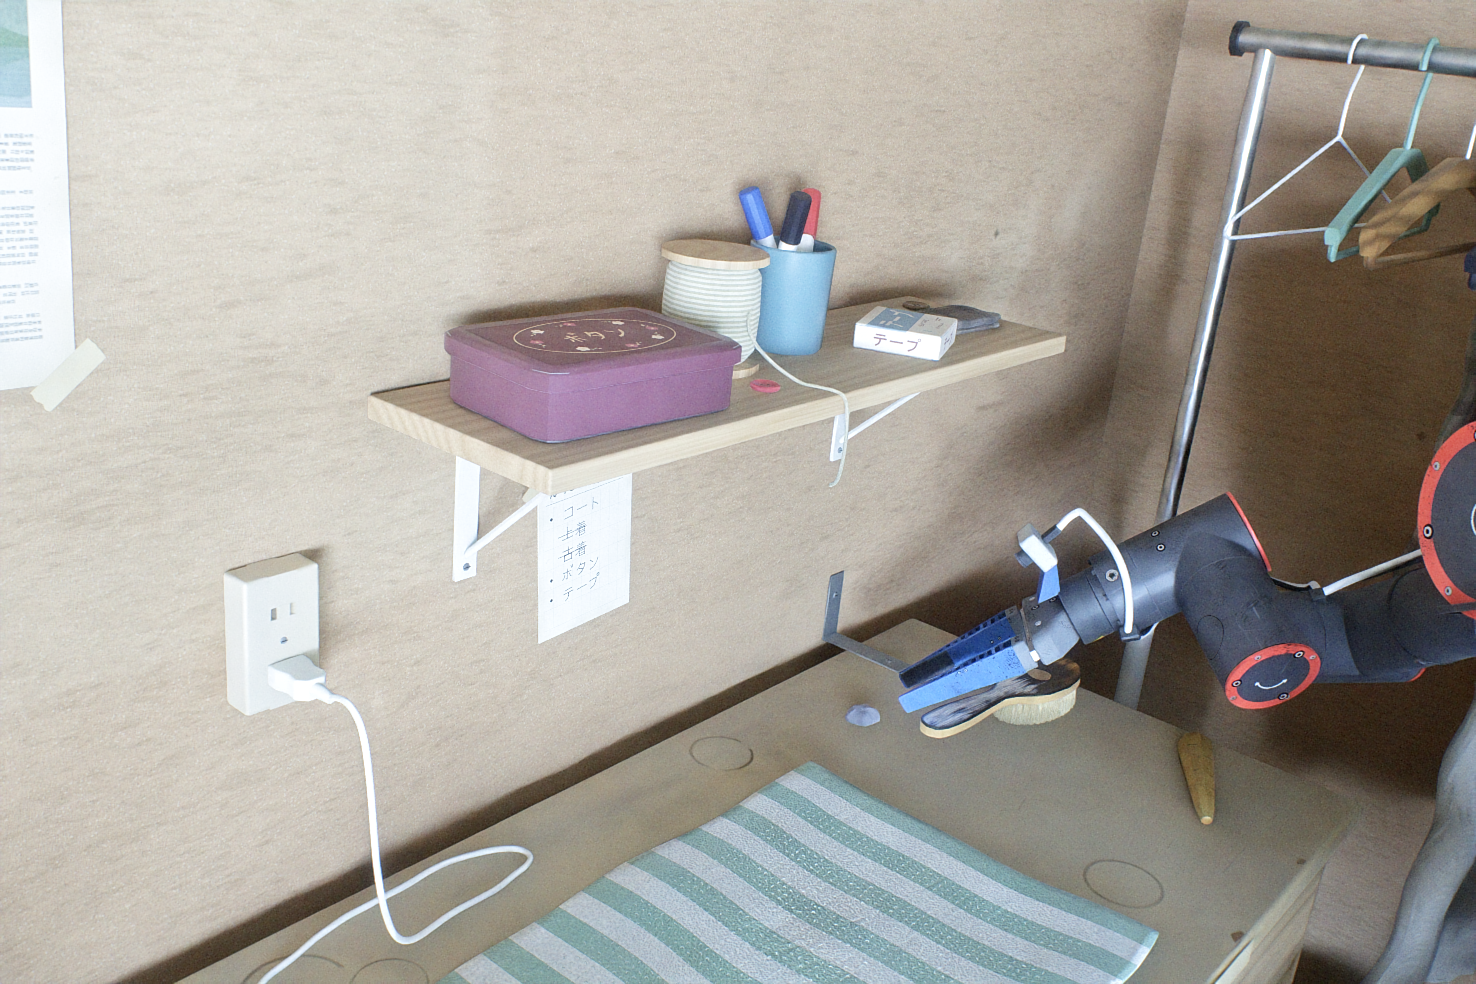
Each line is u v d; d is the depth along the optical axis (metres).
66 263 0.760
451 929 0.997
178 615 0.881
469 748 1.124
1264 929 1.105
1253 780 1.305
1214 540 1.217
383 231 0.915
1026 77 1.488
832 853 1.115
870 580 1.546
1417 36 1.579
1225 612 1.167
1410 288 1.637
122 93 0.759
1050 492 1.847
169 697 0.893
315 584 0.924
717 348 0.950
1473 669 1.677
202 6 0.778
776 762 1.254
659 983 0.953
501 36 0.942
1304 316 1.722
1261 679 1.151
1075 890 1.114
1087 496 1.946
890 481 1.516
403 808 1.086
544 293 1.042
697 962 0.977
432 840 1.122
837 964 0.989
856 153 1.293
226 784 0.948
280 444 0.902
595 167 1.044
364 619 0.999
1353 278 1.676
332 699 0.888
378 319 0.932
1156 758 1.326
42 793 0.844
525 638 1.137
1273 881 1.152
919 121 1.357
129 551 0.842
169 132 0.785
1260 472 1.797
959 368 1.179
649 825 1.142
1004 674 1.268
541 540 1.115
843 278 1.335
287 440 0.905
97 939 0.905
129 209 0.780
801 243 1.160
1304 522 1.773
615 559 1.193
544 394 0.866
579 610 1.176
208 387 0.850
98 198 0.765
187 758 0.917
